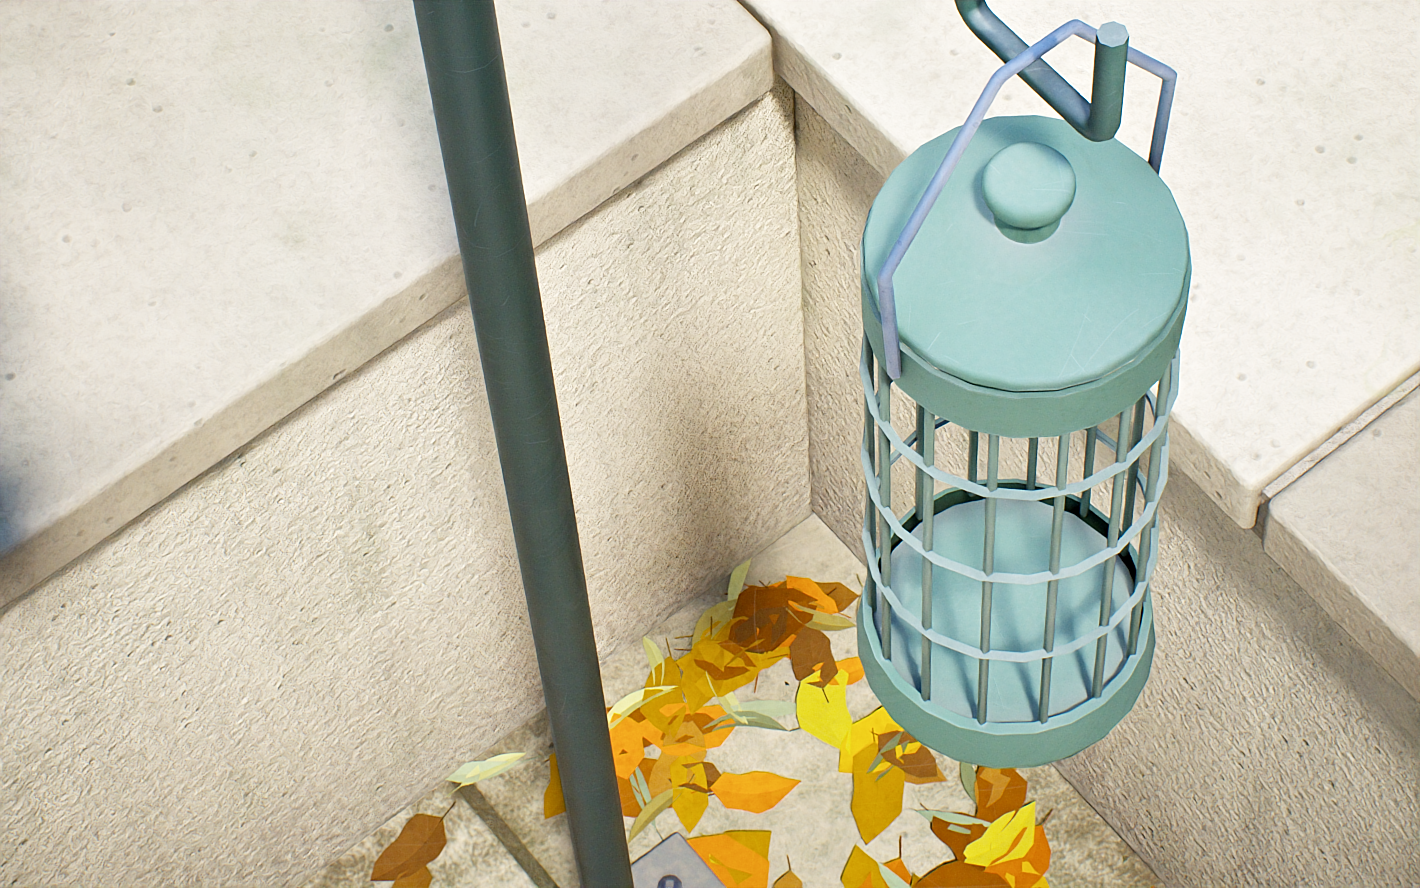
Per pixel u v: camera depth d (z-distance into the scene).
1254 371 1.571
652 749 2.087
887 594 0.982
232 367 1.595
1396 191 1.618
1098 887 2.029
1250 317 1.586
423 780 2.059
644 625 2.113
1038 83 0.807
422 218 1.634
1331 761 1.722
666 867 2.037
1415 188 1.619
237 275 1.621
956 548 1.047
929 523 0.925
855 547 2.136
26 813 1.783
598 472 1.939
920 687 1.023
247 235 1.633
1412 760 1.643
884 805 2.055
